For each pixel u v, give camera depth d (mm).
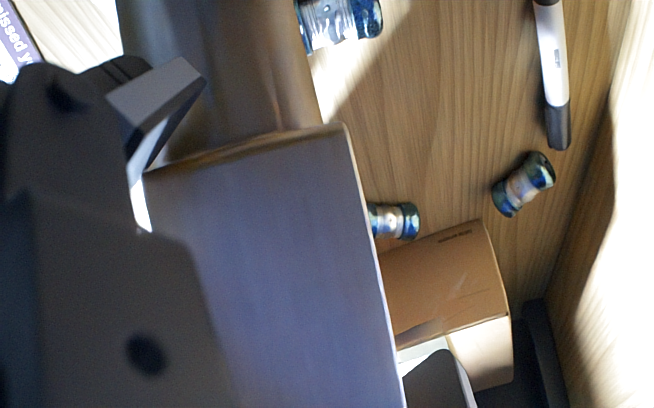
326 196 79
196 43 78
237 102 82
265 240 78
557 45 204
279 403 83
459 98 264
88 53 195
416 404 106
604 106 265
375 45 224
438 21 210
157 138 59
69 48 188
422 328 397
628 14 191
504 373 530
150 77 54
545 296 553
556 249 455
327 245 81
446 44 225
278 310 81
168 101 54
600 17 198
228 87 81
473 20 209
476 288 380
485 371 512
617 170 277
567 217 399
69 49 189
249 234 78
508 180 330
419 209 373
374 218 345
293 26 85
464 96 262
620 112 245
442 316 390
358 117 274
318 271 81
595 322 396
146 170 80
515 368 646
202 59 79
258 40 81
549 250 456
